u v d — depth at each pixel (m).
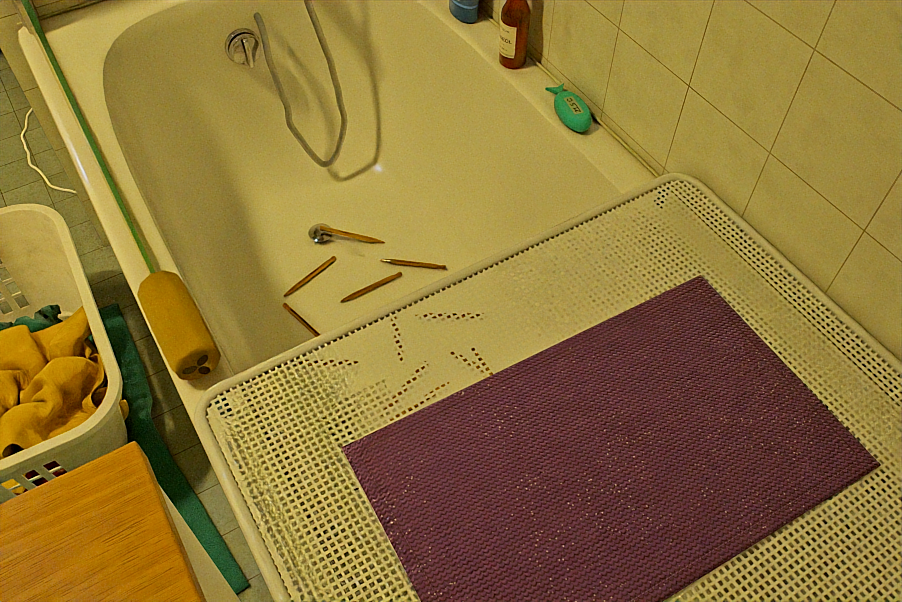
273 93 1.672
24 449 1.408
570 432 0.883
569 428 0.886
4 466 1.252
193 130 1.620
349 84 1.718
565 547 0.806
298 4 1.582
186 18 1.490
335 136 1.774
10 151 2.068
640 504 0.833
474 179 1.579
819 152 0.921
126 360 1.675
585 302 0.995
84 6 1.458
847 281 0.966
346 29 1.634
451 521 0.821
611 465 0.859
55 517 0.550
